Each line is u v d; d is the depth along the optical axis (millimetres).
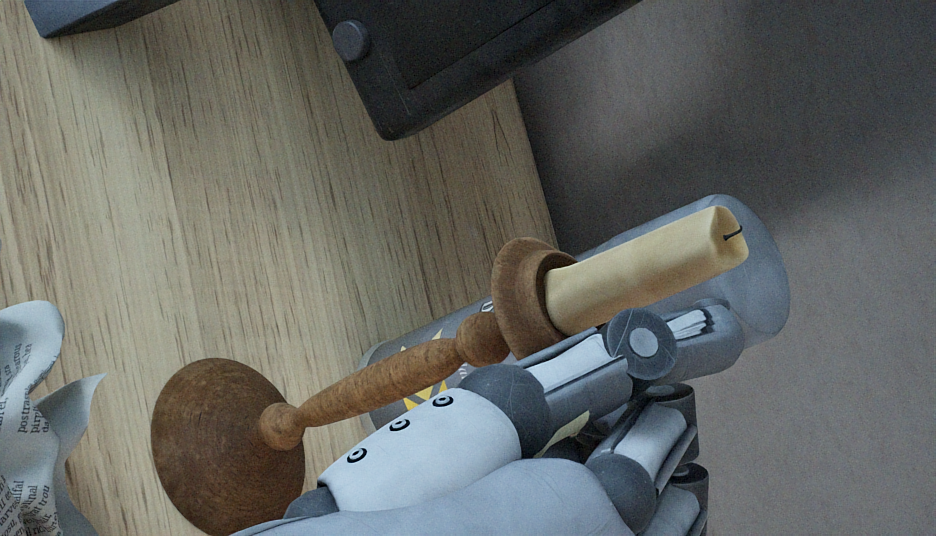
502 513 210
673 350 244
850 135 511
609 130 586
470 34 410
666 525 248
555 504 214
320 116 508
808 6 524
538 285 332
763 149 536
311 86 510
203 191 452
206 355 429
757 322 383
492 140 584
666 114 567
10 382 332
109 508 384
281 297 461
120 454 393
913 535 492
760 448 534
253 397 420
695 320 251
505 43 404
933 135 490
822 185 518
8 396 319
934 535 487
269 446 411
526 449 229
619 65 583
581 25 390
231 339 438
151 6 443
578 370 238
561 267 341
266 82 493
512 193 581
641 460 231
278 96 495
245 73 487
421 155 544
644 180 573
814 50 522
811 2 523
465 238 546
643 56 575
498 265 330
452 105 426
